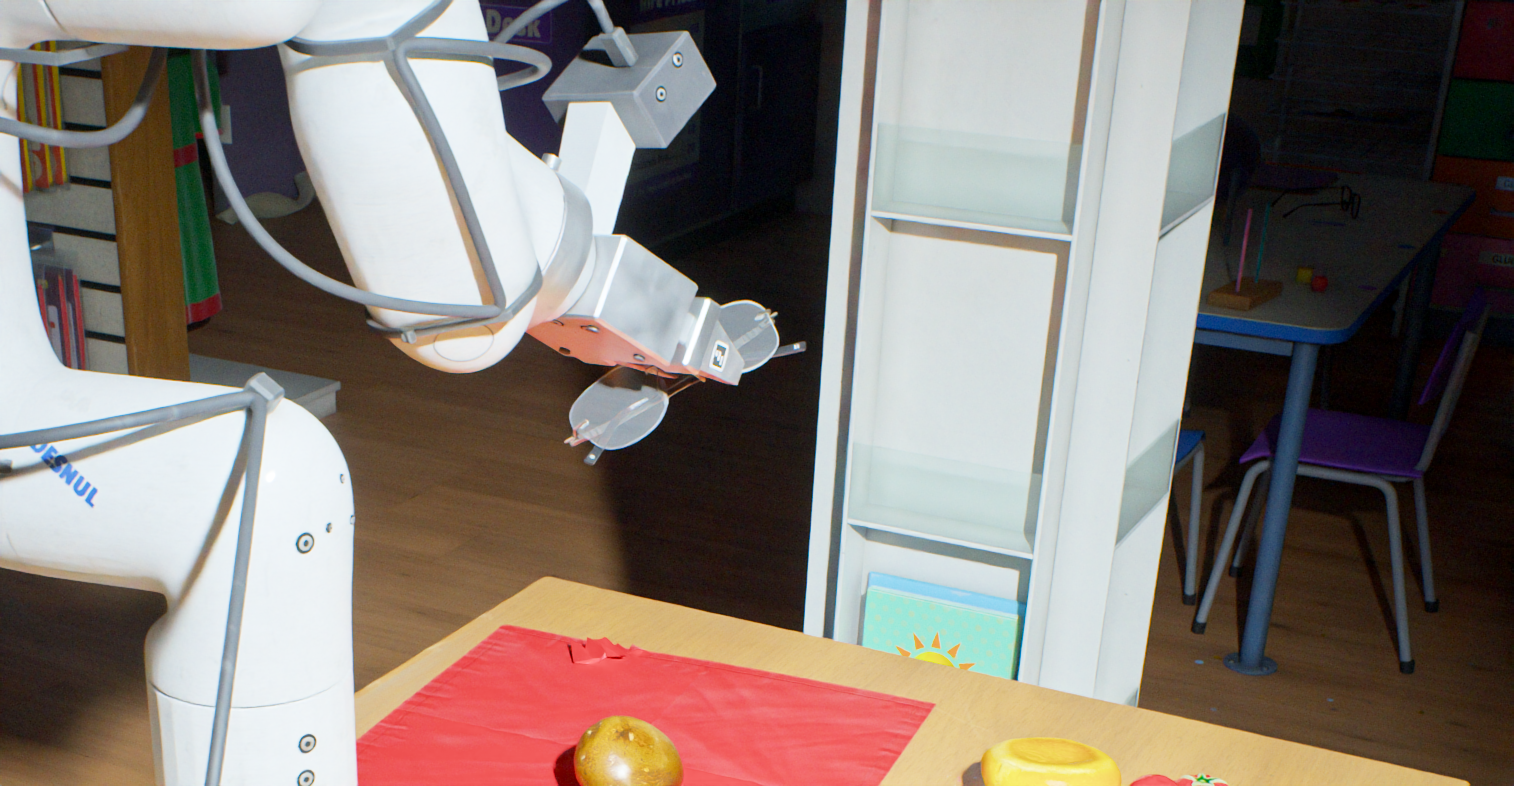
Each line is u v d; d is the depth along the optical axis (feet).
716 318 3.277
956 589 5.400
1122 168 4.788
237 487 2.419
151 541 2.456
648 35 3.196
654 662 4.162
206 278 15.726
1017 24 4.775
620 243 3.125
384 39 2.489
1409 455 11.433
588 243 3.077
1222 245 12.144
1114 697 5.884
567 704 3.977
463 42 2.536
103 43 2.372
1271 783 3.733
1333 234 12.465
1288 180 13.811
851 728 3.903
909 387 5.264
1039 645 5.337
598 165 3.166
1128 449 5.055
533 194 2.993
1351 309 10.833
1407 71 18.695
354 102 2.548
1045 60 4.776
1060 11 4.717
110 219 12.942
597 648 4.156
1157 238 4.814
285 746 2.573
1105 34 4.570
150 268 13.199
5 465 2.469
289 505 2.437
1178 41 4.618
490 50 2.576
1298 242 12.251
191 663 2.518
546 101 3.245
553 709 3.956
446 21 2.595
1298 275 11.314
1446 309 17.707
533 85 17.701
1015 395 5.134
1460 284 17.513
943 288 5.115
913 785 3.702
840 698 4.023
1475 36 16.721
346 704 2.639
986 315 5.088
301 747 2.585
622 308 3.150
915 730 3.900
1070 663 5.350
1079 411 5.070
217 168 2.535
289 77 2.647
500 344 2.923
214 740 2.127
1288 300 10.983
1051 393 5.086
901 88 4.957
